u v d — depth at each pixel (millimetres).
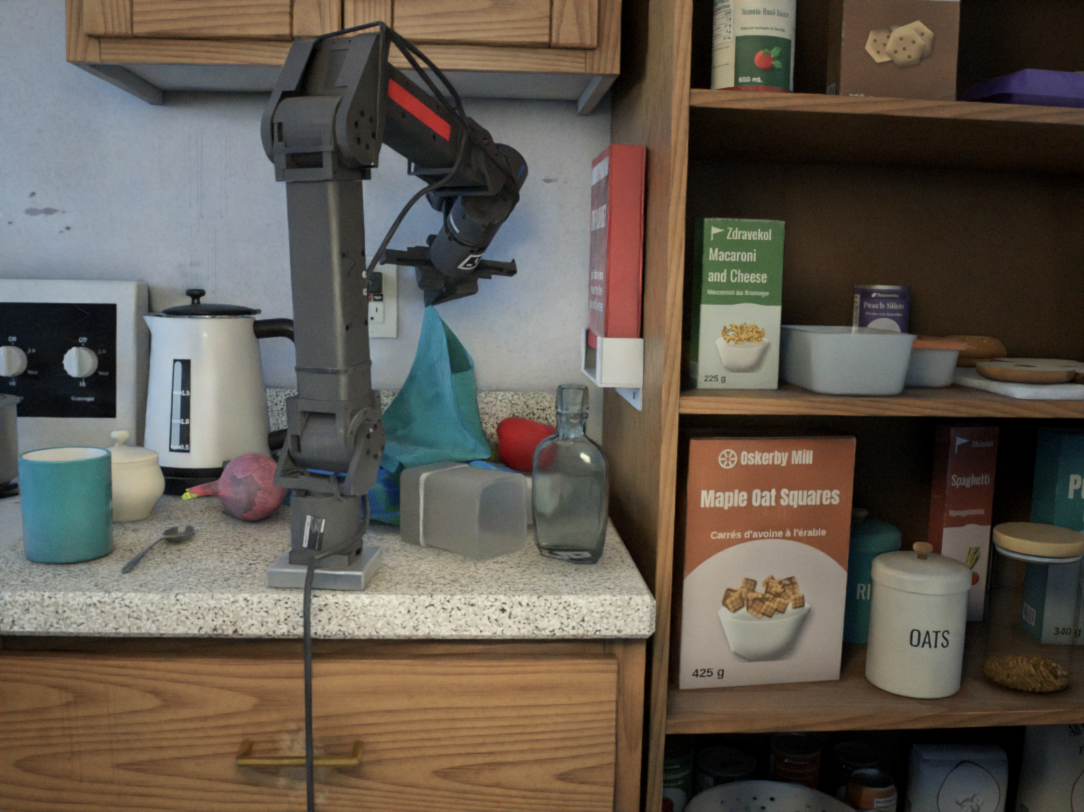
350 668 869
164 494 1193
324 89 862
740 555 1119
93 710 860
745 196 1426
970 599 1360
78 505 899
